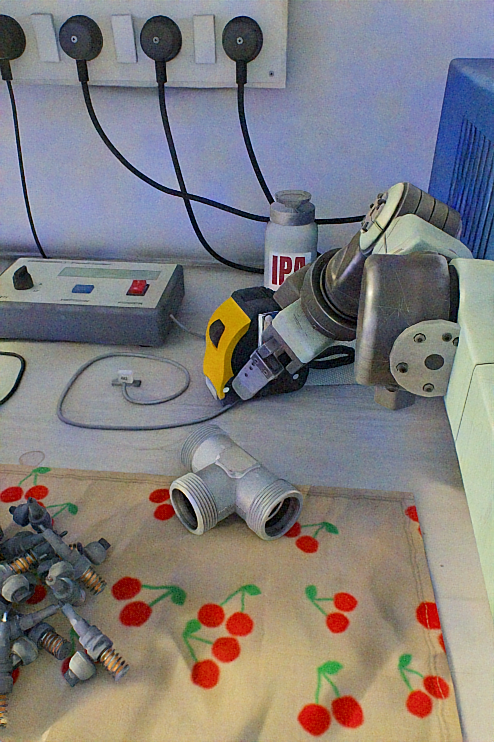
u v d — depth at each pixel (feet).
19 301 1.781
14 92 2.096
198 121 2.084
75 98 2.085
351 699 0.928
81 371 1.714
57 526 1.222
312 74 1.966
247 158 2.135
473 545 1.185
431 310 0.667
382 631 1.024
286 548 1.173
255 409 1.561
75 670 0.929
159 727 0.893
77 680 0.933
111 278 1.917
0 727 0.872
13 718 0.905
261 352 1.291
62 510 1.258
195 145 2.130
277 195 1.927
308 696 0.931
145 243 2.355
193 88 2.027
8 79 1.908
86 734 0.885
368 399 1.598
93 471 1.358
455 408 0.642
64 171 2.231
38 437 1.466
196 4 1.796
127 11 1.825
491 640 1.015
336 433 1.478
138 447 1.434
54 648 0.970
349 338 1.199
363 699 0.928
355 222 2.222
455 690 0.944
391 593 1.087
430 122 2.009
